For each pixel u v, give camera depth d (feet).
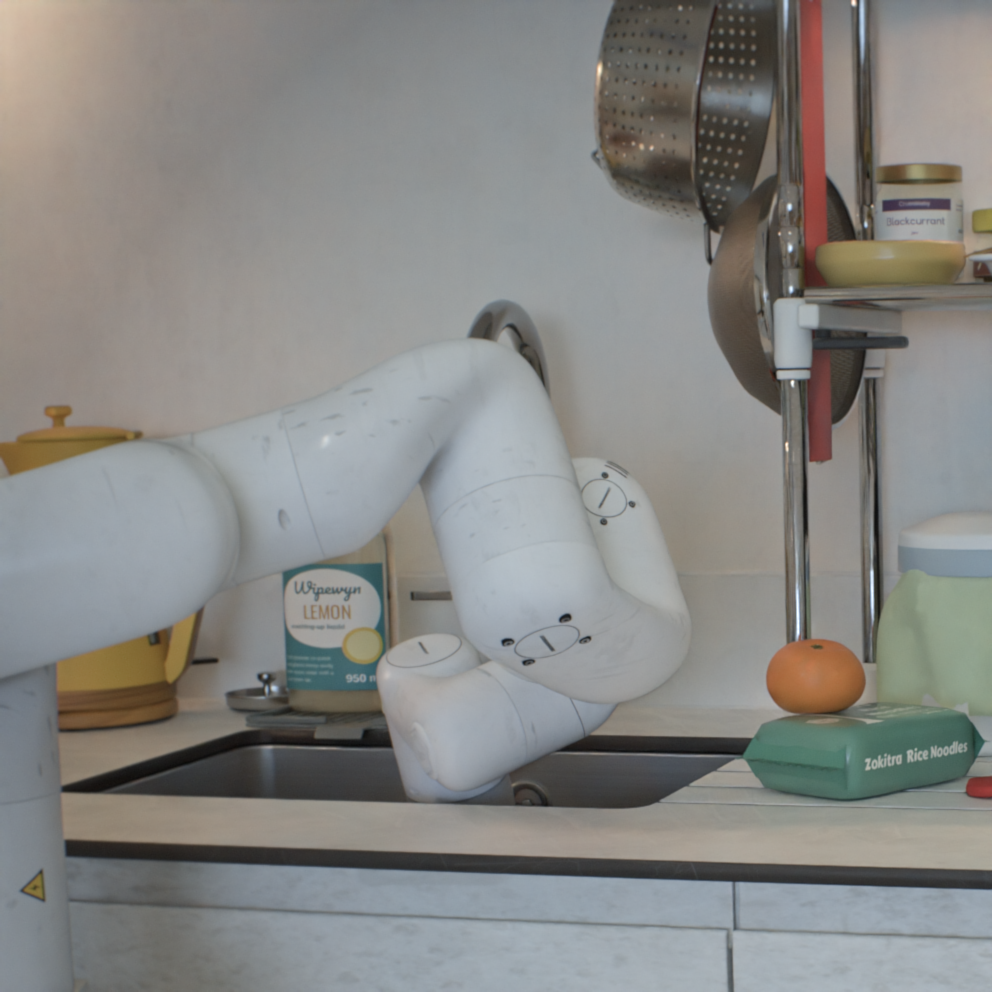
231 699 7.211
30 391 7.551
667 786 6.603
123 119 7.360
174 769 6.466
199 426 7.428
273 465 4.243
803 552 6.044
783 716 6.107
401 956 5.118
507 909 5.103
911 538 6.116
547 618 4.397
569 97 7.025
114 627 4.005
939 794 5.594
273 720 6.853
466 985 5.092
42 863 4.295
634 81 6.365
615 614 4.517
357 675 6.952
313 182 7.241
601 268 7.068
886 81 6.808
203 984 5.238
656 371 7.070
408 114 7.145
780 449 7.015
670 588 4.799
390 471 4.302
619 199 7.030
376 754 6.791
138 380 7.457
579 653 4.559
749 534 7.068
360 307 7.256
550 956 5.039
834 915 4.939
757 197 6.077
